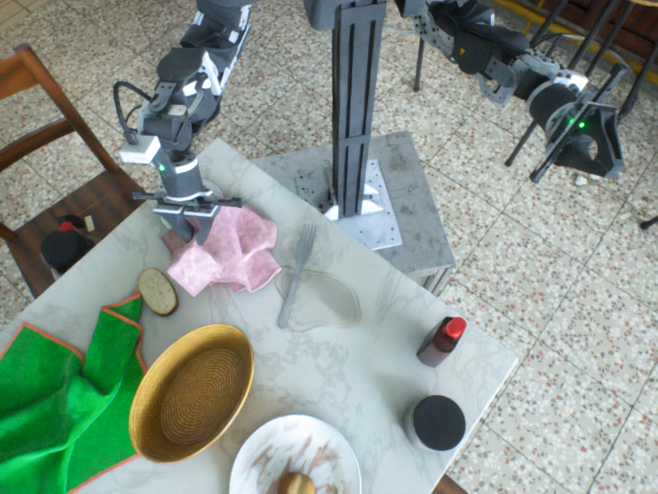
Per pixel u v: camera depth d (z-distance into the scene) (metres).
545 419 1.401
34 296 1.118
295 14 2.155
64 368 0.754
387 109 1.911
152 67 2.030
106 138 1.871
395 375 0.747
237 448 0.705
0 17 2.185
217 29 0.722
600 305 1.548
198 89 0.637
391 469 0.690
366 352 0.764
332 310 0.794
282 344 0.771
